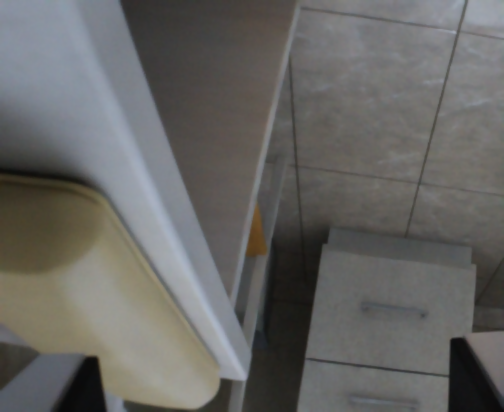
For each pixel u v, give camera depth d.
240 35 0.645
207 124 0.607
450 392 0.112
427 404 1.919
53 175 0.244
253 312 1.603
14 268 0.235
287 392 2.458
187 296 0.361
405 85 1.450
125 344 0.320
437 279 2.055
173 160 0.271
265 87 0.628
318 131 1.640
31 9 0.159
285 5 0.665
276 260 2.365
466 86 1.435
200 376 0.440
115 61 0.194
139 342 0.331
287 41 0.651
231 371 0.521
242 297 2.132
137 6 0.643
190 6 0.650
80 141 0.219
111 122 0.208
